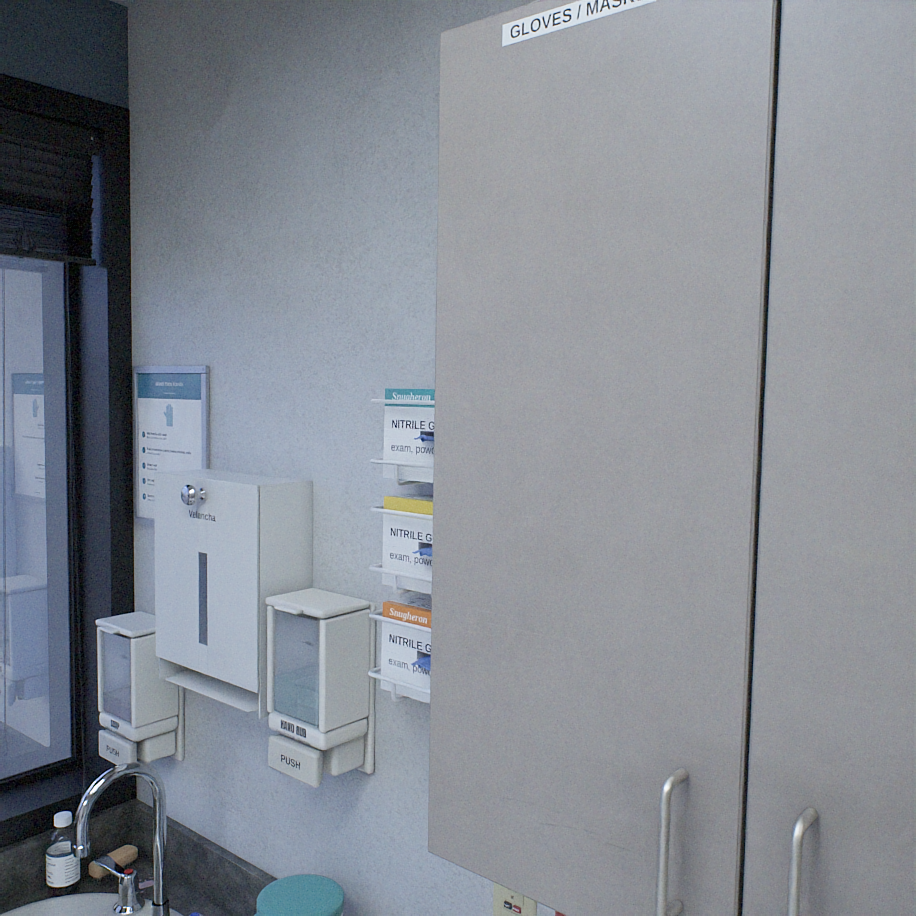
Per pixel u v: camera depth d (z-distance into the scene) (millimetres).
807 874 599
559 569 716
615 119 665
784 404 594
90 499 1761
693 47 623
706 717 640
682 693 652
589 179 682
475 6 1156
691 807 651
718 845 639
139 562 1748
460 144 761
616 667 686
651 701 668
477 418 763
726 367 619
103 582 1743
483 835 781
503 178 734
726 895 637
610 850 698
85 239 1682
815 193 575
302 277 1398
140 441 1716
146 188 1670
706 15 616
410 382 1260
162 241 1644
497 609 759
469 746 786
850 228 562
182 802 1689
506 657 755
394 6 1246
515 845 758
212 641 1410
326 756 1299
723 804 635
